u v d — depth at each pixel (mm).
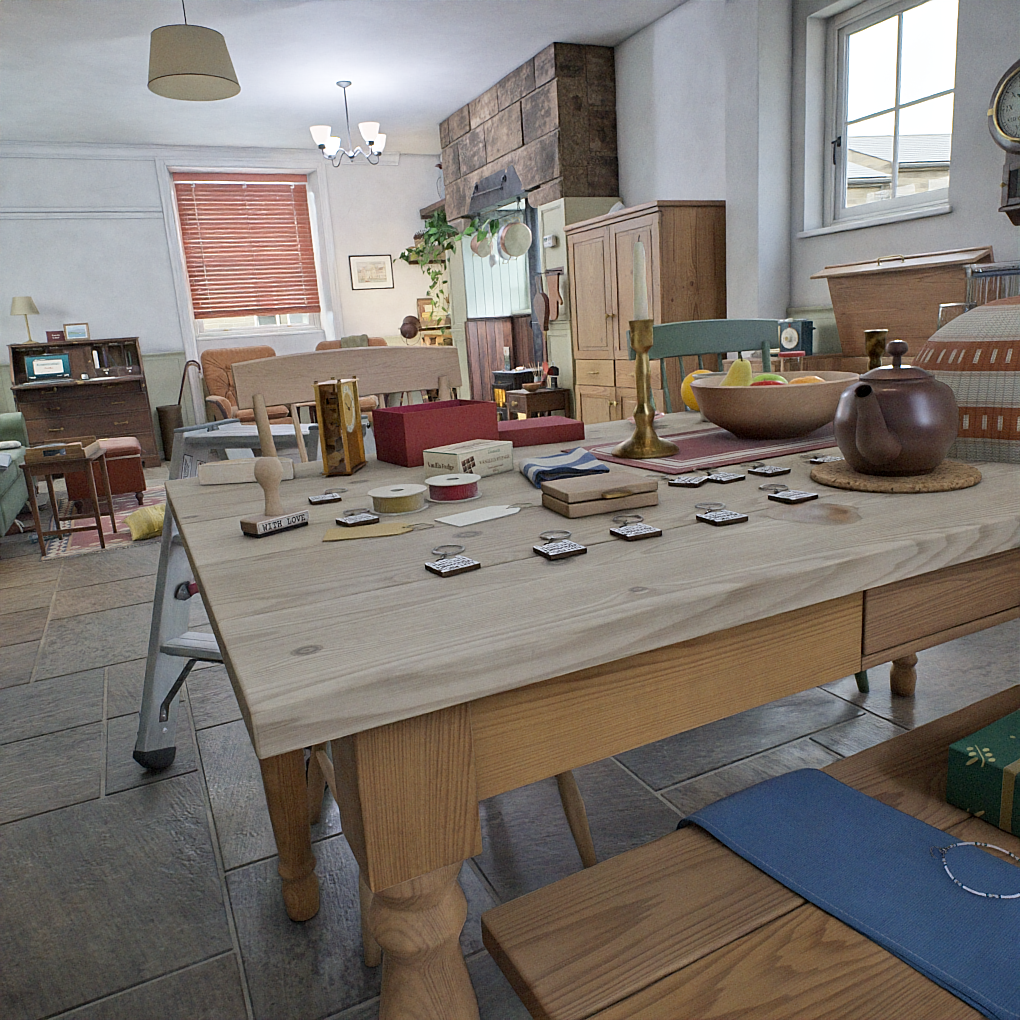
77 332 6669
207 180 7267
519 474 1075
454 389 7657
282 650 518
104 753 1963
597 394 4989
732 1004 594
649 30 4814
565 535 739
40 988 1238
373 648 511
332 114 6232
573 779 1396
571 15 4569
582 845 1403
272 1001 1183
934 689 1981
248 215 7527
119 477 4978
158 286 7035
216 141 6797
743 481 930
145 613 2986
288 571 696
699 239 4315
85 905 1419
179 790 1769
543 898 717
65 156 6565
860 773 873
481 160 6135
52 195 6581
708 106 4467
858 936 649
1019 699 1007
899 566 652
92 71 4919
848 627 728
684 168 4726
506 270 6900
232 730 2027
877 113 3699
